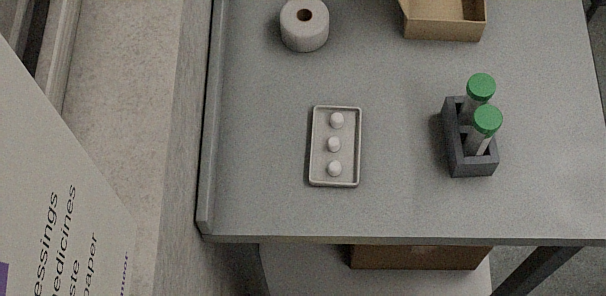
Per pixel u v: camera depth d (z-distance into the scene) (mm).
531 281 1274
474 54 1136
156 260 748
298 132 1084
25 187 405
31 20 812
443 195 1034
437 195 1034
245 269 1236
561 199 1026
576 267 1890
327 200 1035
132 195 774
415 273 1671
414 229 1013
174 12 877
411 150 1066
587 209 1019
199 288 1023
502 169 1049
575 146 1062
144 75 839
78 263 495
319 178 1046
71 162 480
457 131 1022
